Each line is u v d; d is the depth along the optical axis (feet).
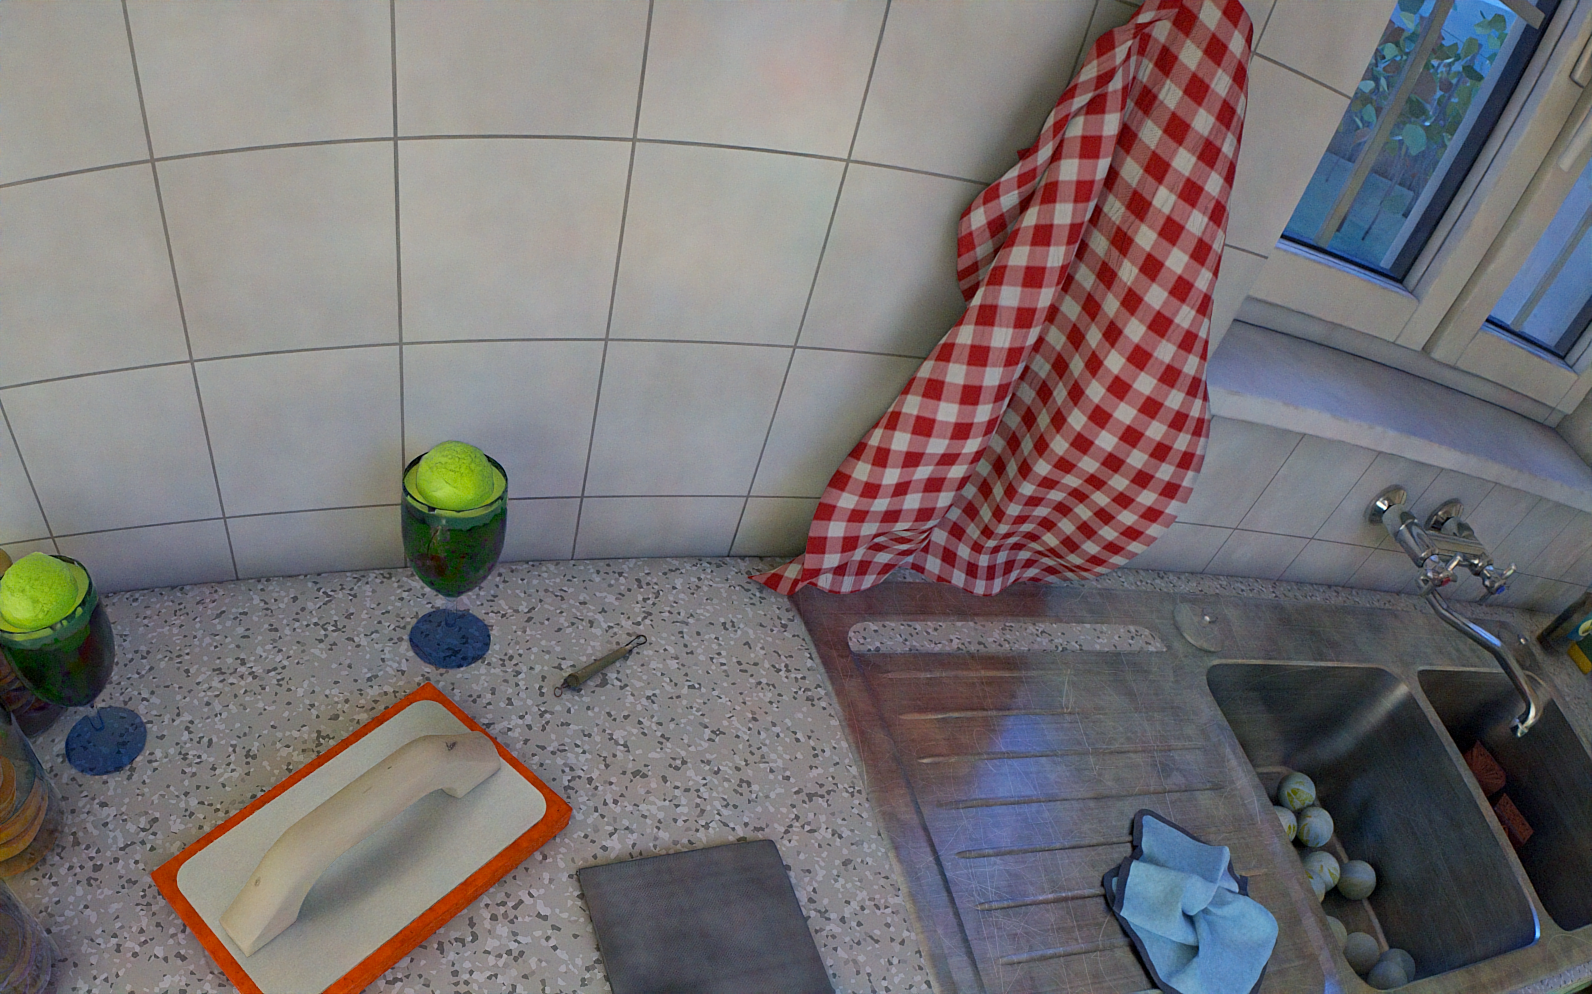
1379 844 2.539
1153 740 2.243
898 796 2.135
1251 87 1.203
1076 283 1.639
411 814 2.058
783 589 2.445
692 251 1.759
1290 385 1.932
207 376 1.991
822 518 2.180
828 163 1.555
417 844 2.018
